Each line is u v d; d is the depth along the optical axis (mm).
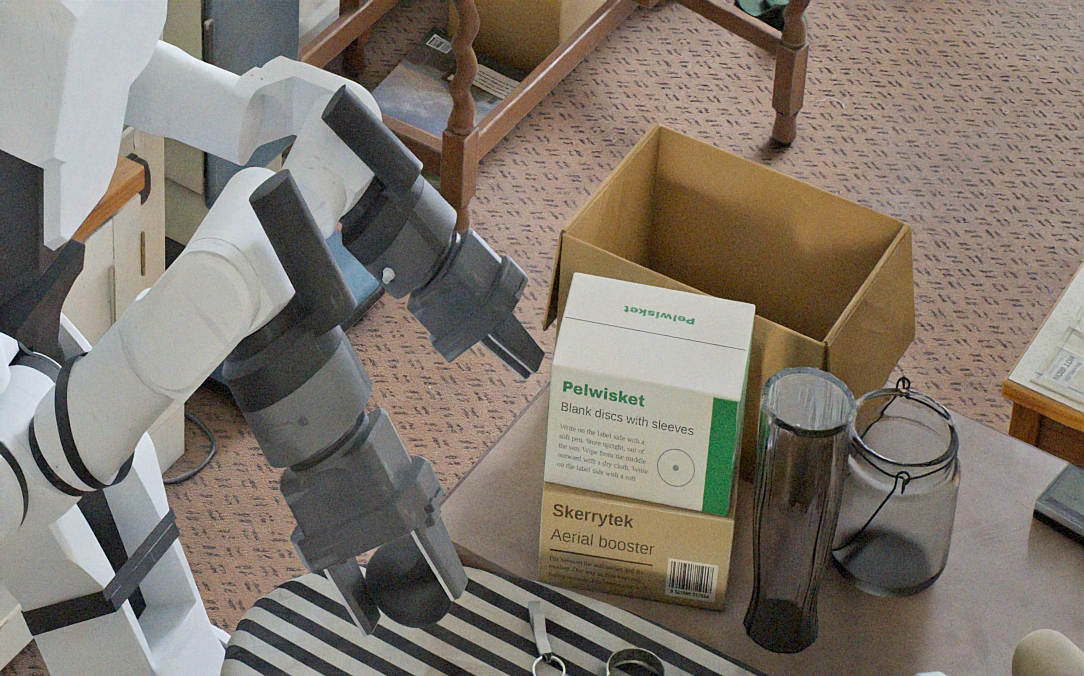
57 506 2097
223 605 3573
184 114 2559
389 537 1994
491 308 2528
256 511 3712
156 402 2031
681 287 2515
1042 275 4098
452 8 4565
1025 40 4601
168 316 1957
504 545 2491
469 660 2292
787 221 2663
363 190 2521
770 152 4349
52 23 2109
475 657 2294
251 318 1940
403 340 3991
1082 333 2717
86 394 2048
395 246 2522
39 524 2109
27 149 2148
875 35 4612
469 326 2557
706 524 2383
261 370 1962
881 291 2535
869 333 2522
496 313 2529
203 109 2552
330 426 1970
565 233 2576
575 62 4380
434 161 4148
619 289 2440
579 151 4353
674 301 2426
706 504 2377
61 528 2368
